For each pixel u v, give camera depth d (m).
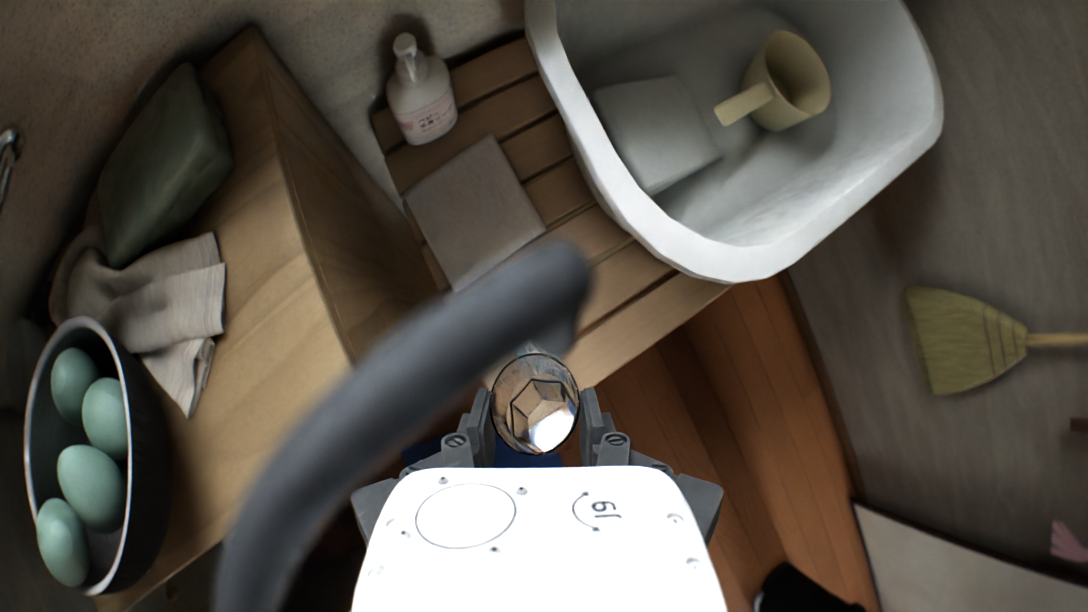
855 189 0.434
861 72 0.644
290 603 0.781
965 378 0.752
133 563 0.113
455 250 0.536
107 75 0.131
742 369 1.372
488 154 0.552
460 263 0.536
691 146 0.582
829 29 0.655
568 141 0.567
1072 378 0.500
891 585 1.367
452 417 1.135
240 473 0.236
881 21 0.560
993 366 0.664
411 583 0.079
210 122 0.209
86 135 0.139
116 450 0.137
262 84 0.256
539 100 0.583
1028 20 0.360
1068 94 0.348
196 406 0.226
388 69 0.487
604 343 0.586
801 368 1.436
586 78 0.585
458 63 0.584
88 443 0.143
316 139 0.392
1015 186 0.532
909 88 0.557
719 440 1.336
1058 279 0.494
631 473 0.135
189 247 0.224
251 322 0.249
